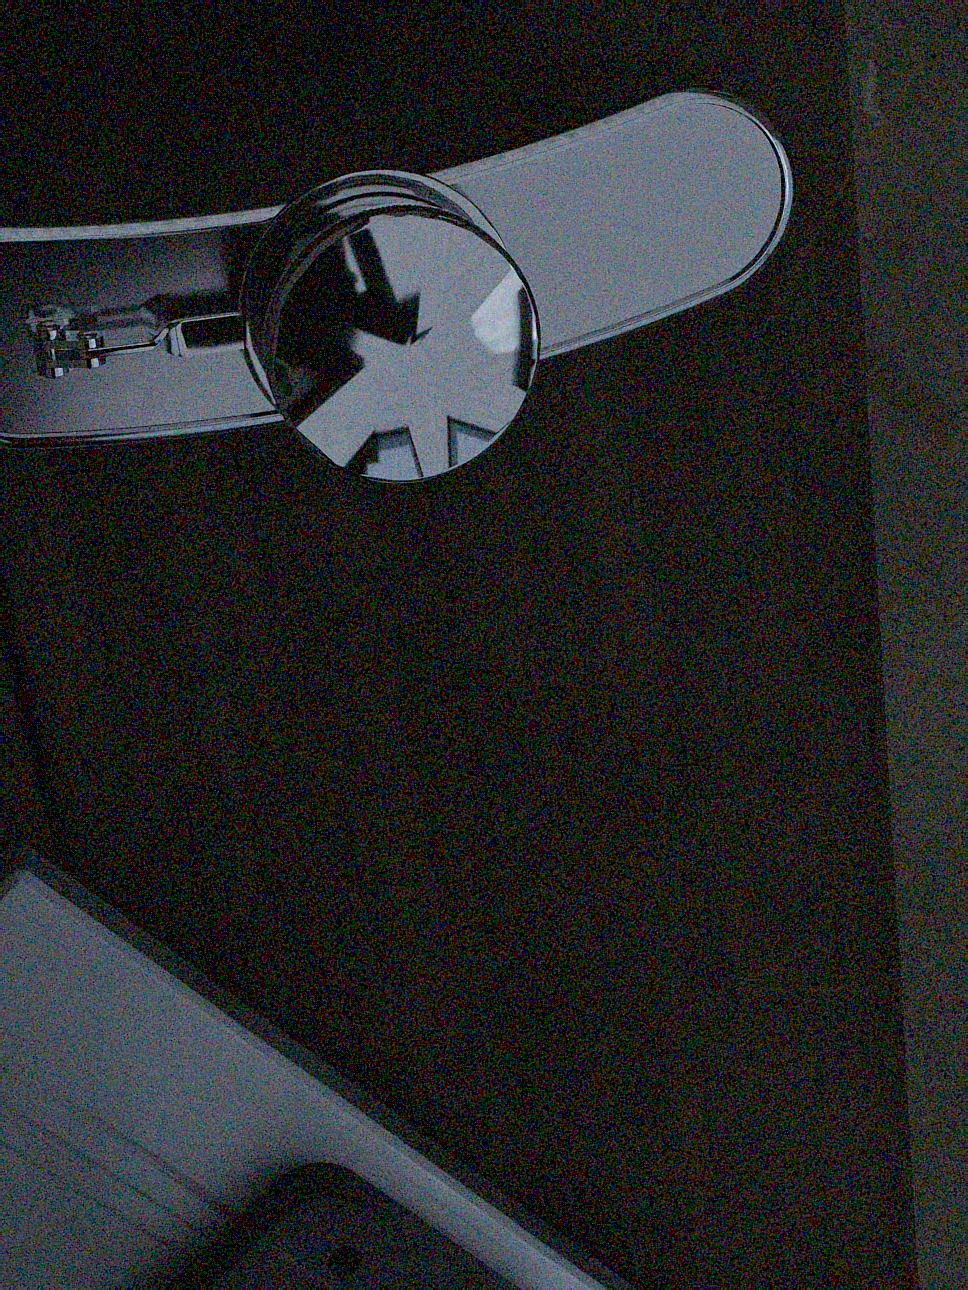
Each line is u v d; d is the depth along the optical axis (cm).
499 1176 40.3
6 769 34.8
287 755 35.8
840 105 33.5
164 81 27.4
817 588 36.8
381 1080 38.8
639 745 37.3
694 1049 40.2
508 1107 39.7
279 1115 37.1
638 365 34.5
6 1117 35.9
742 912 39.2
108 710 34.8
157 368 21.6
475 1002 38.6
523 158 21.6
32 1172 36.5
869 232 127.6
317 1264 37.3
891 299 129.6
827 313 34.9
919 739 142.8
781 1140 41.5
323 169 22.2
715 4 32.4
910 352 131.3
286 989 37.6
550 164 21.7
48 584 33.7
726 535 36.0
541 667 36.2
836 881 39.4
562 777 37.2
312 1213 36.9
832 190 34.0
